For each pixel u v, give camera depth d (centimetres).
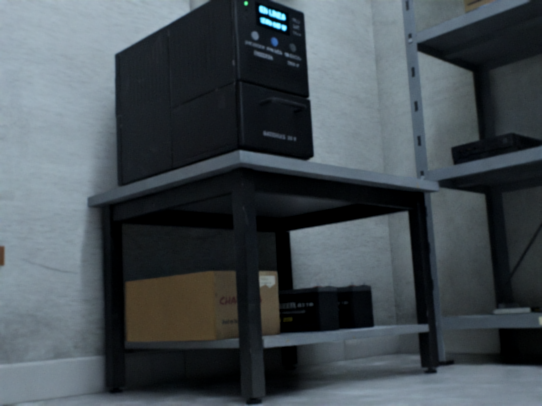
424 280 158.7
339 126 227.5
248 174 125.2
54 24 160.6
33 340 146.3
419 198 161.8
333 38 232.1
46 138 155.1
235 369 181.6
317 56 224.9
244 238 122.6
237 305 122.7
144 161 146.3
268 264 196.4
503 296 203.7
